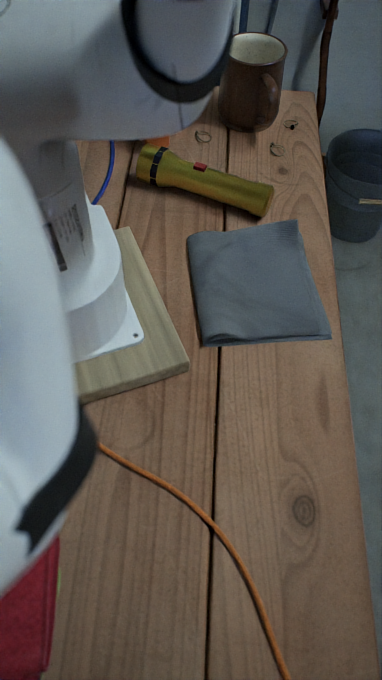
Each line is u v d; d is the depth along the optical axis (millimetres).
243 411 507
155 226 644
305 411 509
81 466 200
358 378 1540
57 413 184
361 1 1500
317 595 419
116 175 694
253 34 716
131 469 473
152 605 413
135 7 294
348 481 471
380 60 1626
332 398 517
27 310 160
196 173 644
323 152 1893
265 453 484
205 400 513
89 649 396
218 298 564
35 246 159
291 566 431
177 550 436
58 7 314
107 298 476
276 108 683
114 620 407
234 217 655
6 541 175
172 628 404
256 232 616
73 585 420
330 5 1416
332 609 414
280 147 731
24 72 312
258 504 458
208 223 648
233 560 432
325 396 518
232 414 505
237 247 608
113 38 310
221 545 439
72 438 197
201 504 457
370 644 401
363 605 416
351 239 1830
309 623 408
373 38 1576
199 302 568
